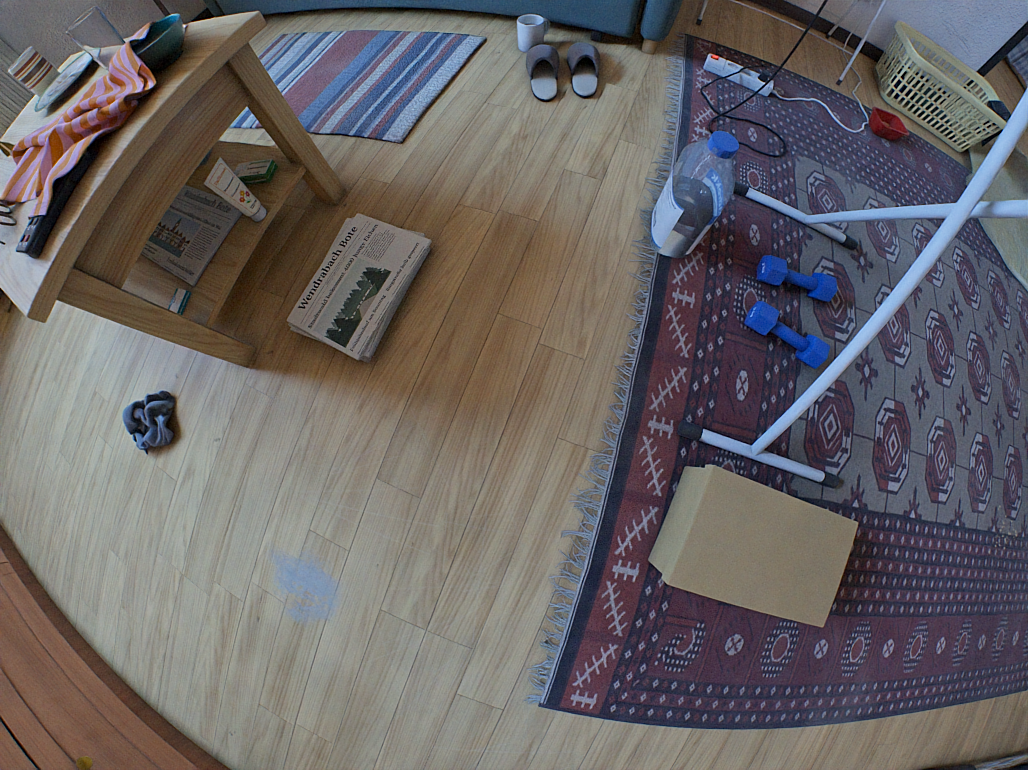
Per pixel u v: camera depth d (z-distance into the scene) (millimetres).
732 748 488
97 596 520
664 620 558
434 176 775
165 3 859
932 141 902
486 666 543
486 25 944
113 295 343
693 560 476
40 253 238
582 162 786
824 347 618
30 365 661
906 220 780
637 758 491
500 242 732
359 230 680
